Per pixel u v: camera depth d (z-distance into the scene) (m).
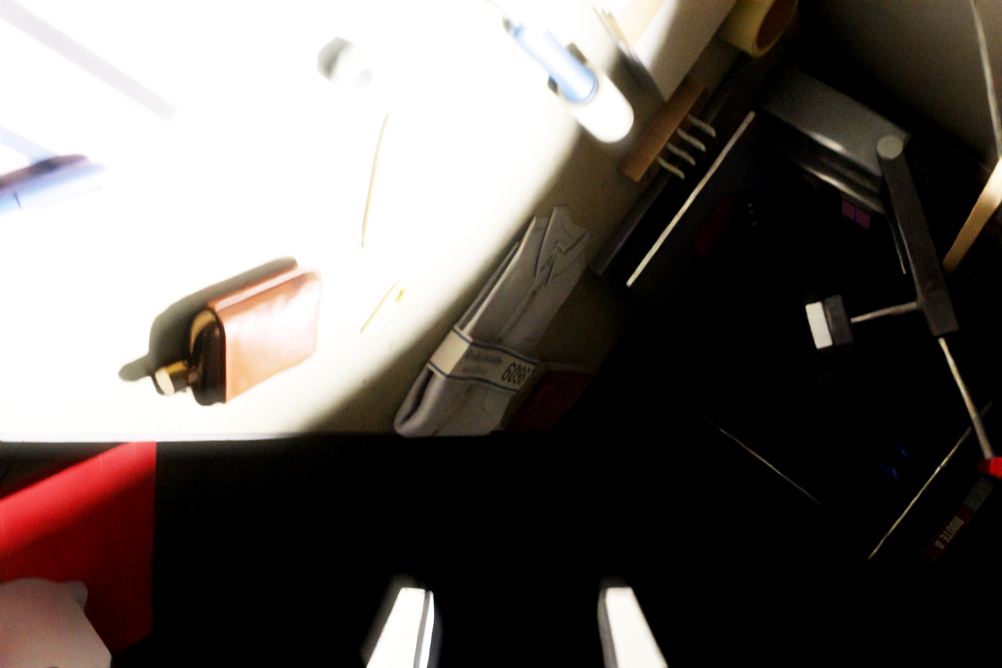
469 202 0.760
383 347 0.802
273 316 0.585
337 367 0.758
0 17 0.342
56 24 0.365
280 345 0.604
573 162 0.877
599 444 4.914
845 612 4.338
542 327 1.066
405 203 0.682
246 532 2.784
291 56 0.498
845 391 3.971
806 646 4.391
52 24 0.364
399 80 0.585
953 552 4.167
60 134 0.403
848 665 4.293
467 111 0.671
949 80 1.020
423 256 0.755
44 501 0.639
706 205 1.082
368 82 0.542
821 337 1.064
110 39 0.401
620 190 1.025
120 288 0.504
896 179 1.042
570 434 4.992
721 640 4.492
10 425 0.499
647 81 0.857
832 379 4.065
